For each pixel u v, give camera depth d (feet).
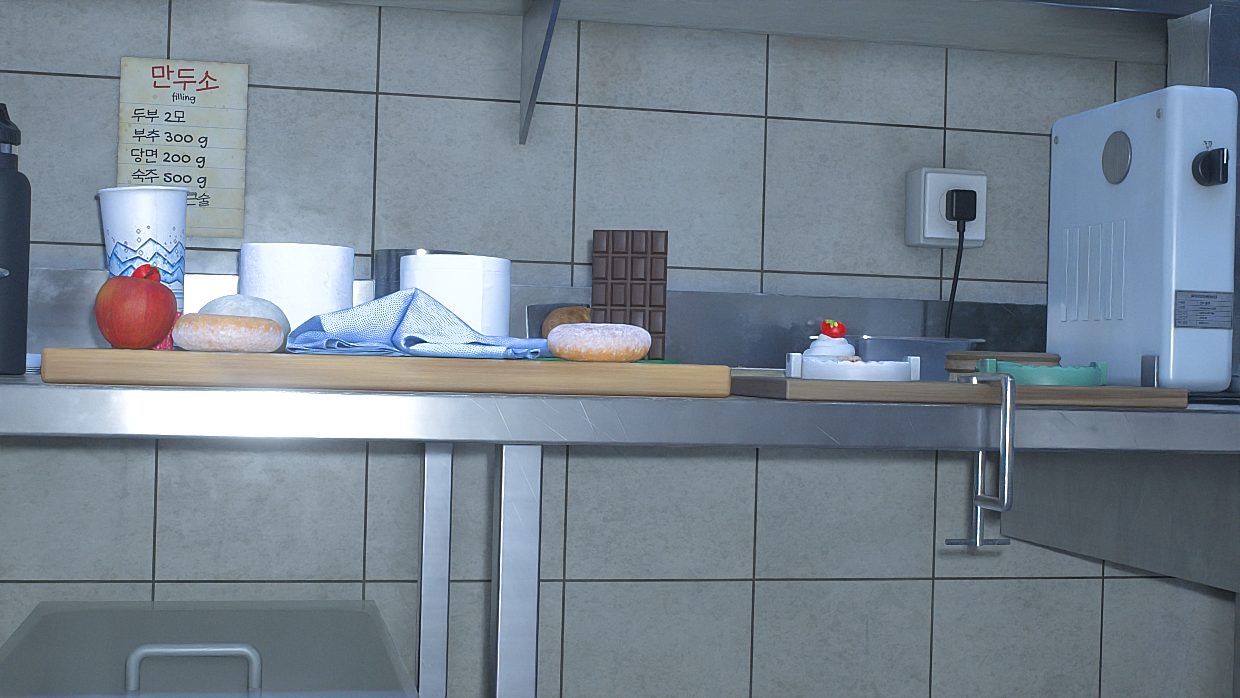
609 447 6.717
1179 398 4.722
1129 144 5.836
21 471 6.203
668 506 6.774
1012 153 7.119
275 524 6.417
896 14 6.365
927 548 7.032
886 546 6.990
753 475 6.856
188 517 6.342
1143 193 5.745
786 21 6.555
